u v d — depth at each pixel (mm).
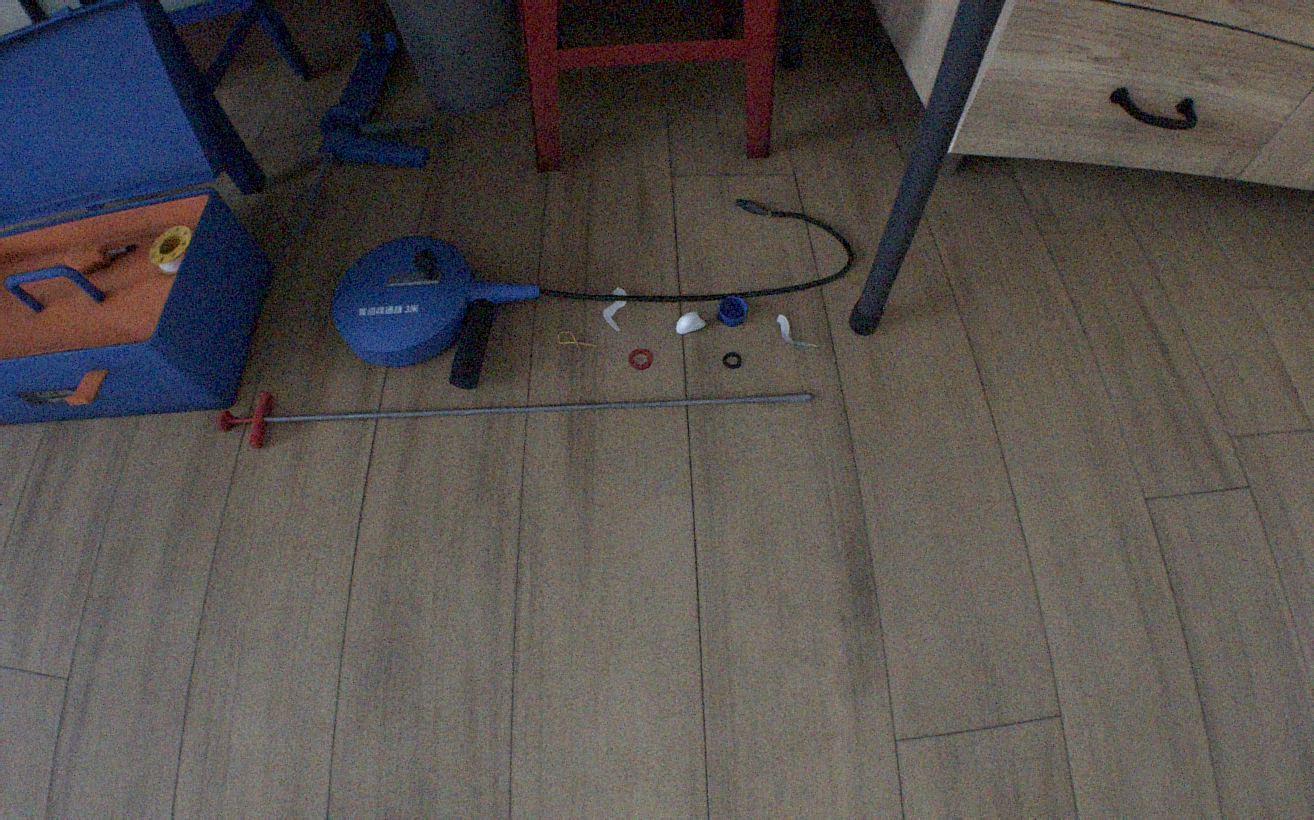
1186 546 493
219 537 521
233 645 474
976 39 319
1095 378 582
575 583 502
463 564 511
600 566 509
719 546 514
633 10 888
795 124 769
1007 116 575
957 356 598
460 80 740
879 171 726
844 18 896
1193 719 420
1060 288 638
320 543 519
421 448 562
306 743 438
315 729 444
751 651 473
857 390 582
